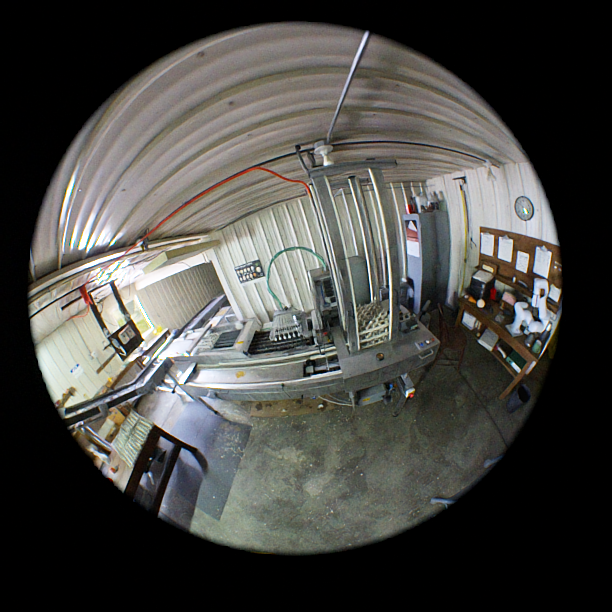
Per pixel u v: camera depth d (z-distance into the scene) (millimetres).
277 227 2202
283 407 1613
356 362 910
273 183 1205
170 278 4094
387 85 152
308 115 366
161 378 1474
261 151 600
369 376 817
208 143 387
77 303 706
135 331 1436
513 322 438
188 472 658
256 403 1740
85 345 979
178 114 170
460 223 1349
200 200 905
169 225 1074
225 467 839
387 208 645
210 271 6556
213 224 1916
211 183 763
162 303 3587
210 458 927
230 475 746
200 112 201
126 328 1248
